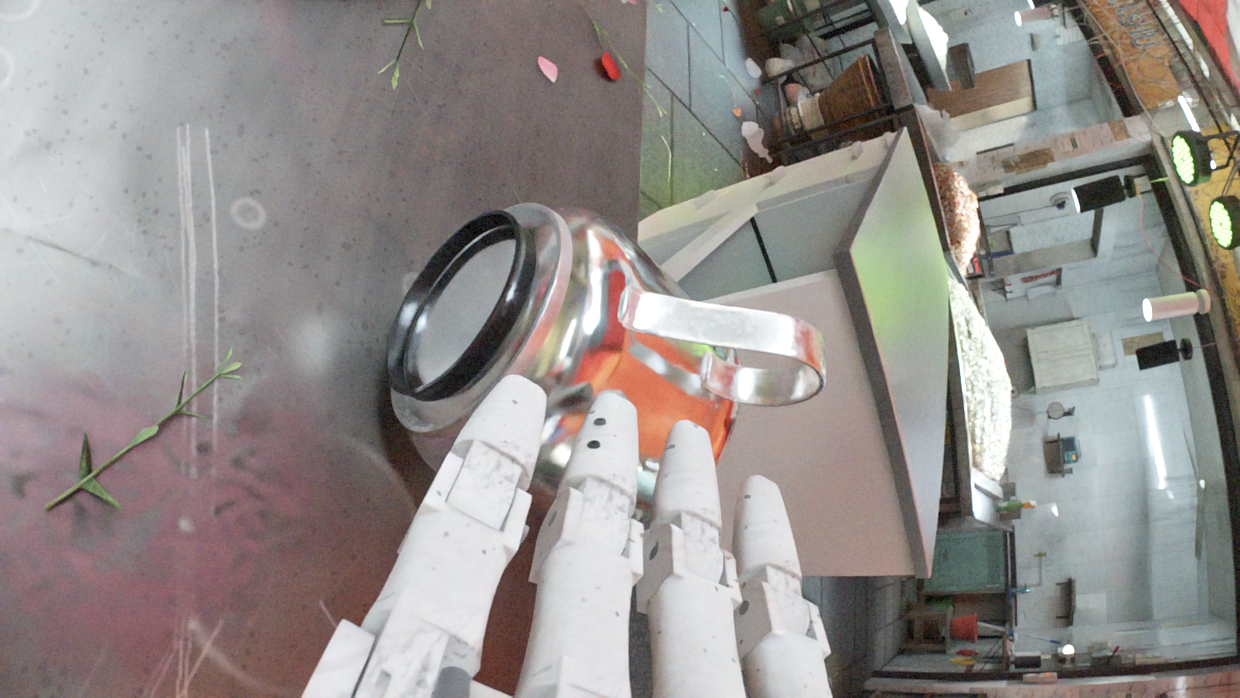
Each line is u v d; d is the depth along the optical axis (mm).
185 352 127
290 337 152
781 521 119
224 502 129
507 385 104
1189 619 3316
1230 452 2324
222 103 140
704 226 1243
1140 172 3171
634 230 307
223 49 140
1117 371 4478
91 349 106
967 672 3008
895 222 833
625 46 335
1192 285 2672
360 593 155
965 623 3805
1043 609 4346
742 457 733
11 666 76
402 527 172
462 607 60
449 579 63
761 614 95
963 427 2085
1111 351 4357
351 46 179
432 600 59
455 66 220
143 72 120
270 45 153
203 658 114
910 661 3707
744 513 121
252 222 146
